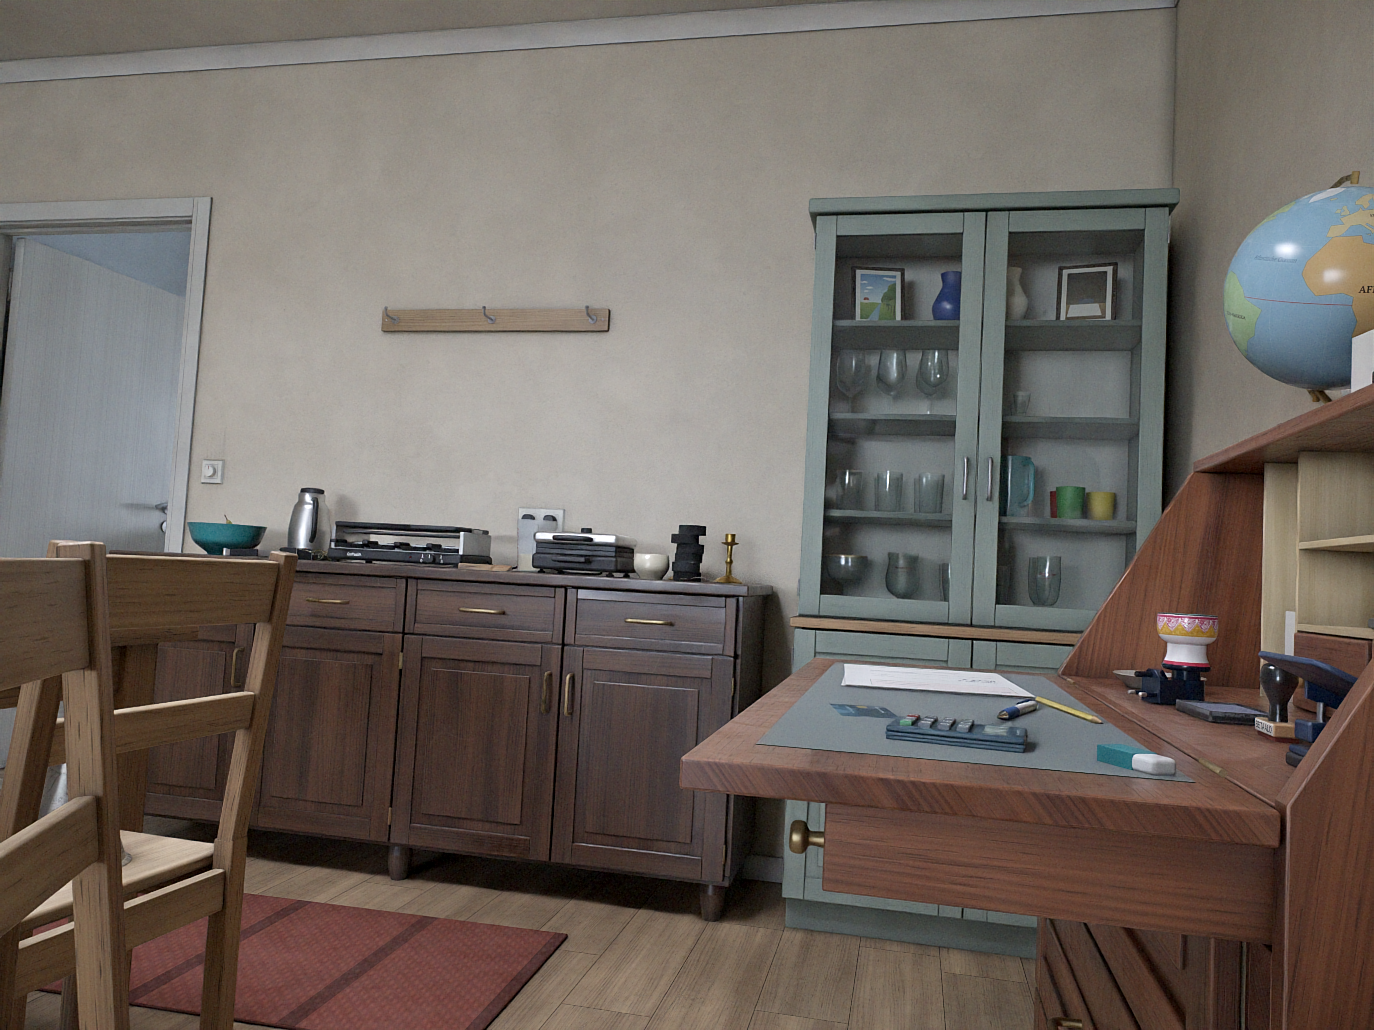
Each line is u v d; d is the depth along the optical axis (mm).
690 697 2558
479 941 2316
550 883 2792
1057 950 1286
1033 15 2933
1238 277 1306
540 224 3227
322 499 3139
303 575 2816
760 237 3069
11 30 3445
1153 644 1469
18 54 3614
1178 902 621
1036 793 621
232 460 3409
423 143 3338
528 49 3279
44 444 3933
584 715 2620
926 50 3000
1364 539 1037
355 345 3340
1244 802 613
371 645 2756
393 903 2563
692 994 2106
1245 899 613
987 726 807
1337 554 1204
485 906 2577
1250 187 2137
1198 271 2515
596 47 3229
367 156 3380
